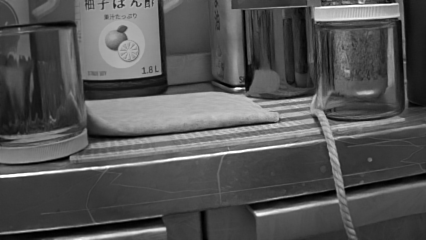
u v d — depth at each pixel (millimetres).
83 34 650
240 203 405
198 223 421
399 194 444
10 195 348
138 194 379
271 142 426
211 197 397
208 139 434
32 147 374
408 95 563
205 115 469
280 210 410
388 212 440
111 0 642
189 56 793
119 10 644
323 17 484
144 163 382
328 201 424
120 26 644
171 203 387
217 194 399
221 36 718
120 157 390
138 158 391
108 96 641
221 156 401
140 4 656
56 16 751
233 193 403
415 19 542
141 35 656
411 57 551
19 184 351
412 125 459
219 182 399
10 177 349
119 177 375
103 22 641
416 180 461
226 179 401
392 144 450
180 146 413
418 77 541
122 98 644
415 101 546
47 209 357
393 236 480
